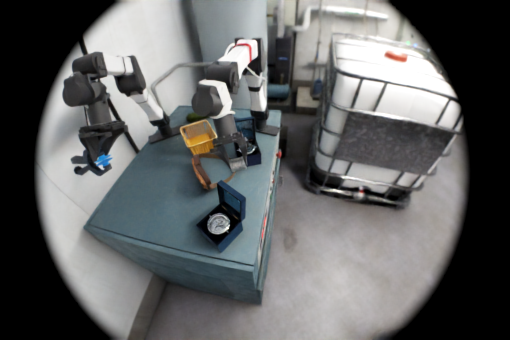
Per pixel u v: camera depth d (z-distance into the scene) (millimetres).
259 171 806
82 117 664
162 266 783
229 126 494
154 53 1006
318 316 1219
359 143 1327
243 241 608
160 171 832
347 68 1205
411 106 1061
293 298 1310
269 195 907
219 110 454
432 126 1058
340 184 1708
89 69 402
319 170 1676
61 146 593
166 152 916
